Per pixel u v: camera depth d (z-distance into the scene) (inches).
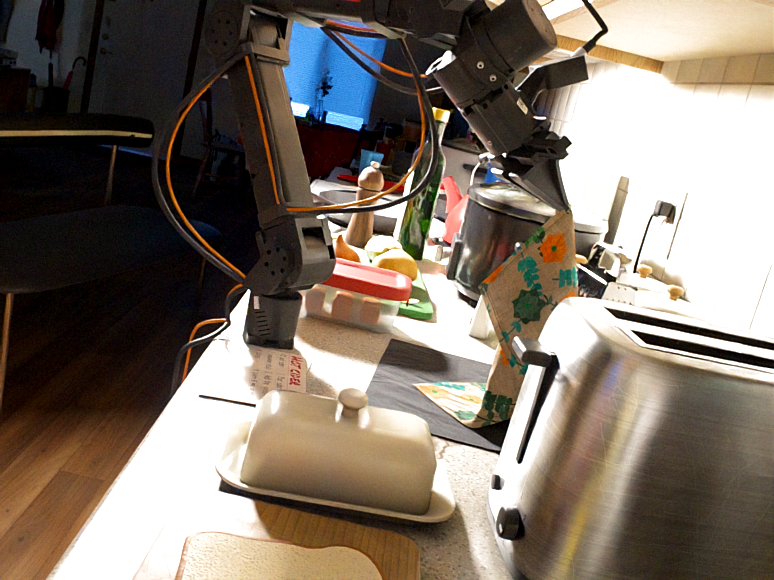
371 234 61.55
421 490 23.88
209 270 177.93
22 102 258.68
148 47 304.81
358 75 308.92
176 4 301.18
